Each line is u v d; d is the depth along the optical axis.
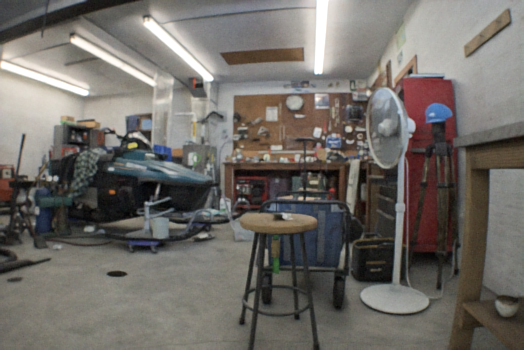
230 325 1.305
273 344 1.142
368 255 1.833
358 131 5.646
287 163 5.160
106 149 6.377
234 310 1.469
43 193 2.732
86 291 1.564
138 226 3.742
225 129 6.142
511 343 0.626
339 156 5.057
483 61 1.602
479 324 0.905
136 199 2.850
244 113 6.047
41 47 3.749
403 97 2.125
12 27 2.800
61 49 3.922
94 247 2.565
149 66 4.988
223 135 6.149
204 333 1.221
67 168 3.316
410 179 2.073
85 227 3.257
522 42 1.186
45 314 1.213
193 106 5.753
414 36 2.845
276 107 5.909
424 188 1.914
